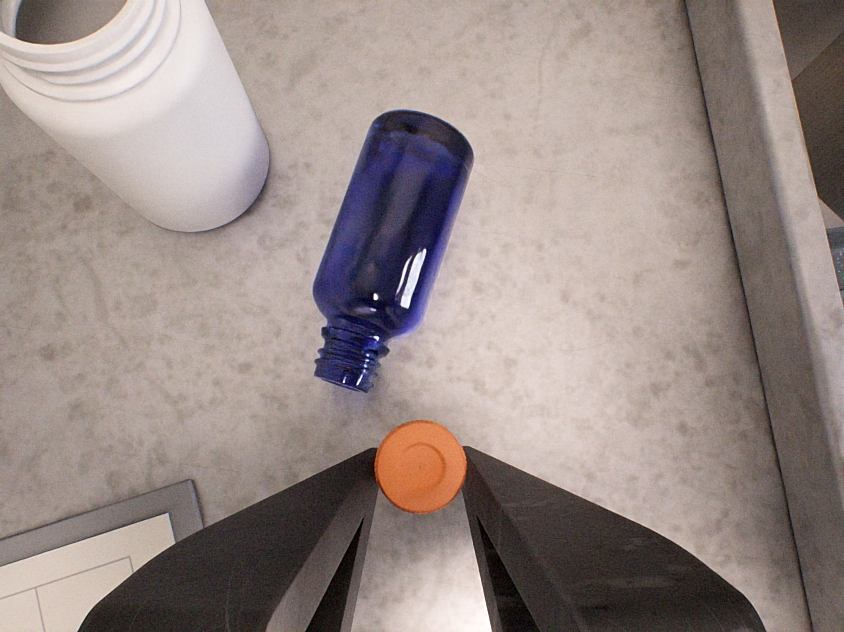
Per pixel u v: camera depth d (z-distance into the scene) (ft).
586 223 0.689
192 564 0.264
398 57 0.718
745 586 0.626
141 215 0.657
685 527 0.635
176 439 0.635
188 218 0.627
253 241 0.675
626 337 0.668
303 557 0.274
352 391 0.649
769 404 0.649
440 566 0.621
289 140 0.696
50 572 0.597
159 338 0.653
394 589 0.616
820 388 0.569
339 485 0.373
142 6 0.414
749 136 0.635
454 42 0.724
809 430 0.588
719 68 0.677
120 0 0.545
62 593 0.594
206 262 0.669
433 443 0.385
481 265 0.677
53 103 0.448
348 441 0.640
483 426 0.647
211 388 0.645
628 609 0.227
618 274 0.680
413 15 0.728
